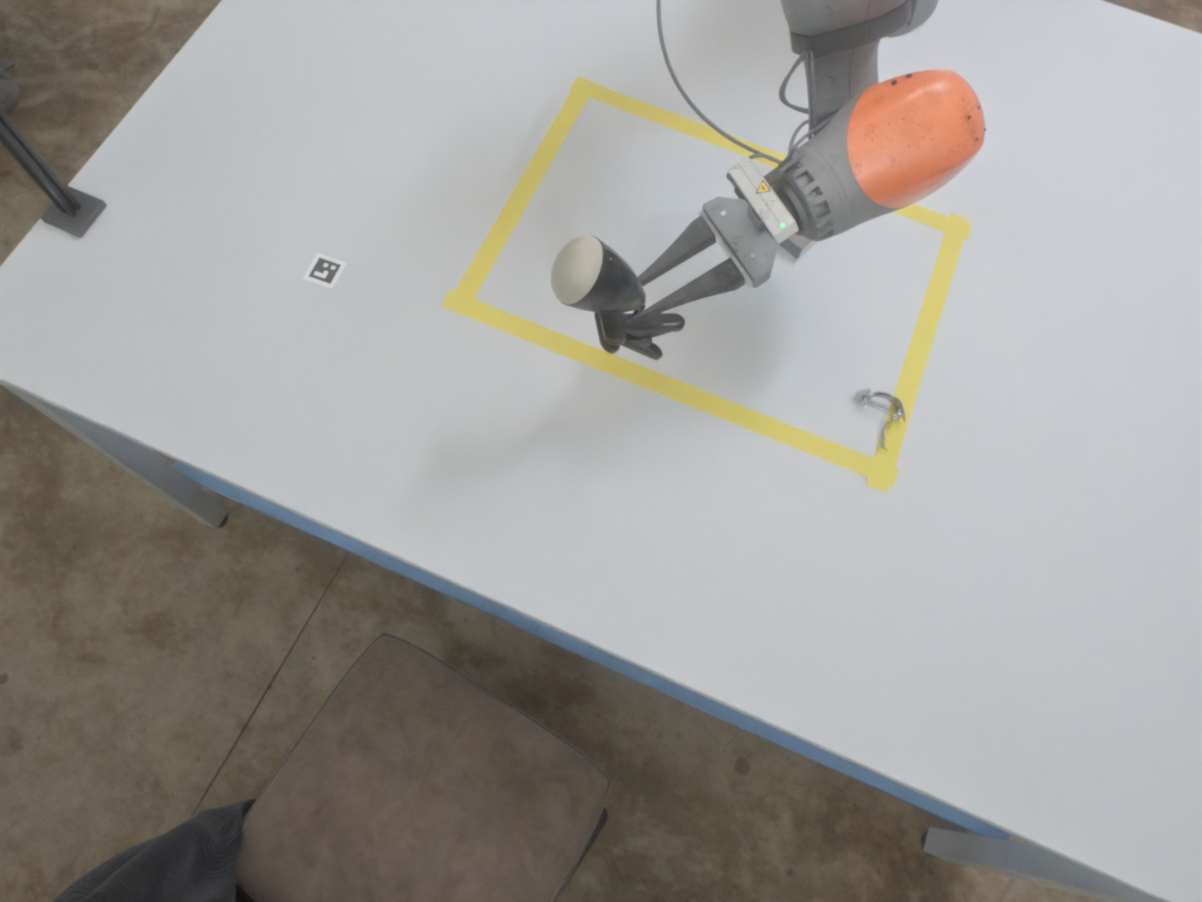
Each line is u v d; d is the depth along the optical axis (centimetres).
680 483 102.2
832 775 170.3
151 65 227.4
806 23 83.0
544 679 174.3
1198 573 101.2
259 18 125.6
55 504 182.6
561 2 129.7
